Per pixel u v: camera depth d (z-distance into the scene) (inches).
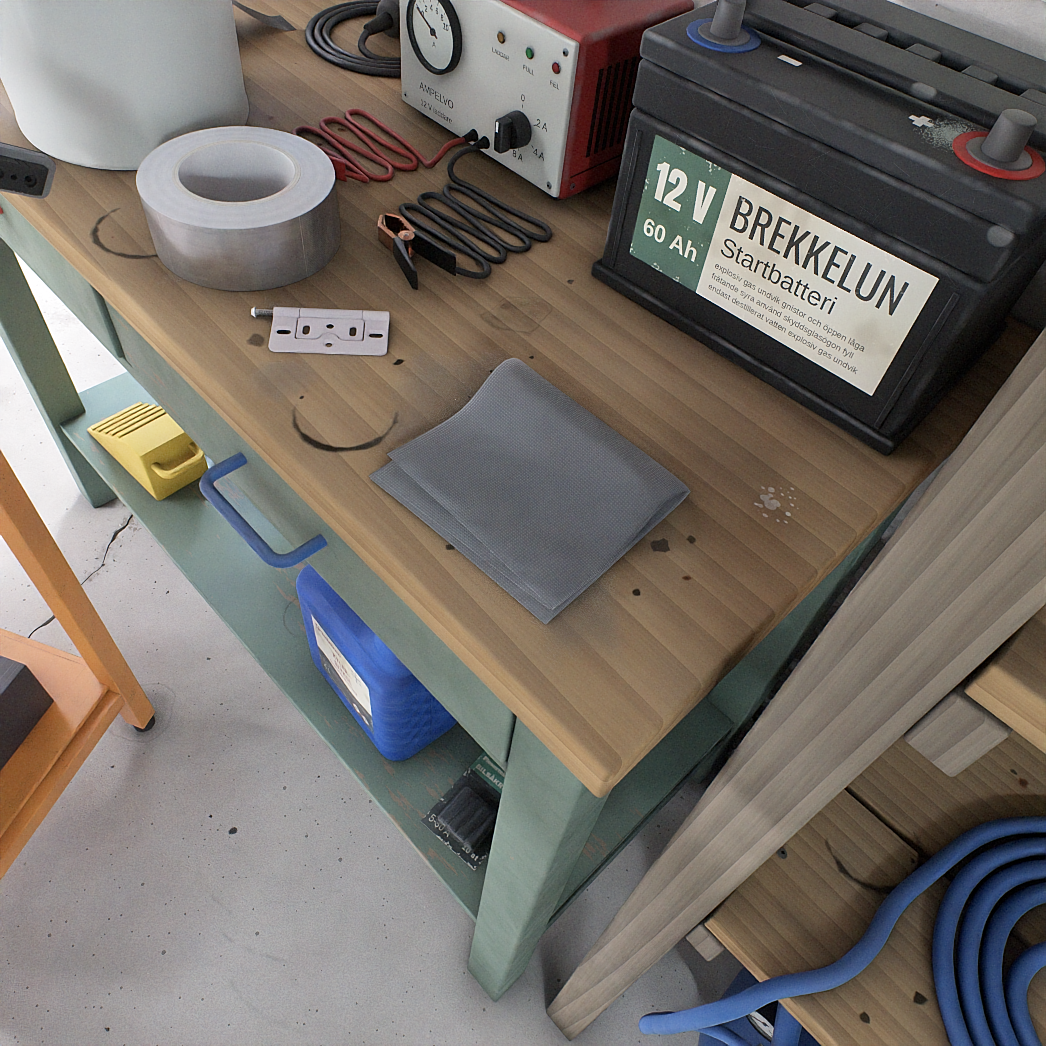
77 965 41.12
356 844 45.73
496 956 35.11
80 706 43.13
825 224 18.58
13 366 65.86
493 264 24.24
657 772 41.09
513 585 17.27
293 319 21.71
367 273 23.46
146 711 47.50
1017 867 22.20
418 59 26.68
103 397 53.38
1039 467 8.69
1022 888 22.29
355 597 23.44
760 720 14.79
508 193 26.65
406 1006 41.22
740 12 18.57
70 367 66.35
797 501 19.53
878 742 12.76
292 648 43.55
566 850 23.60
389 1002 41.27
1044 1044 20.05
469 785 39.82
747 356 21.95
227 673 51.32
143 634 52.48
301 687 42.24
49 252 28.83
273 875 44.39
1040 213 15.72
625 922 25.66
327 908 43.63
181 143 23.16
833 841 22.61
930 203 16.83
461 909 44.17
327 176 22.81
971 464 9.23
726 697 42.43
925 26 20.56
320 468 18.89
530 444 19.30
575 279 24.14
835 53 18.41
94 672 43.08
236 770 47.68
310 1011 40.76
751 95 18.13
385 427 19.85
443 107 27.42
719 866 18.93
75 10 21.92
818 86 17.97
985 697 10.99
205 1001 40.64
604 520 18.28
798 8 20.59
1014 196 15.78
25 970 40.81
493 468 19.07
